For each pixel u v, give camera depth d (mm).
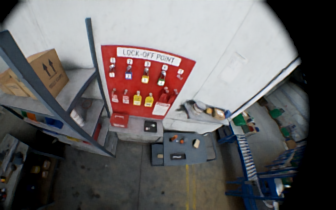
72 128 337
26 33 174
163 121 997
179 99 680
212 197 1121
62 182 1006
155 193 1209
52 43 287
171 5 191
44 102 175
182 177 1406
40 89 148
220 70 396
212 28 226
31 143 900
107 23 266
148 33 312
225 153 1757
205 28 237
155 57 410
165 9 209
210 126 1033
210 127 1058
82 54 392
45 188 714
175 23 254
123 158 1521
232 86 463
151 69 476
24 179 609
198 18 210
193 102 677
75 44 331
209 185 1288
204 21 213
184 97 654
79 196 958
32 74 113
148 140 1642
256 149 1906
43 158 974
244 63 295
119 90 636
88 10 199
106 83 582
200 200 1109
